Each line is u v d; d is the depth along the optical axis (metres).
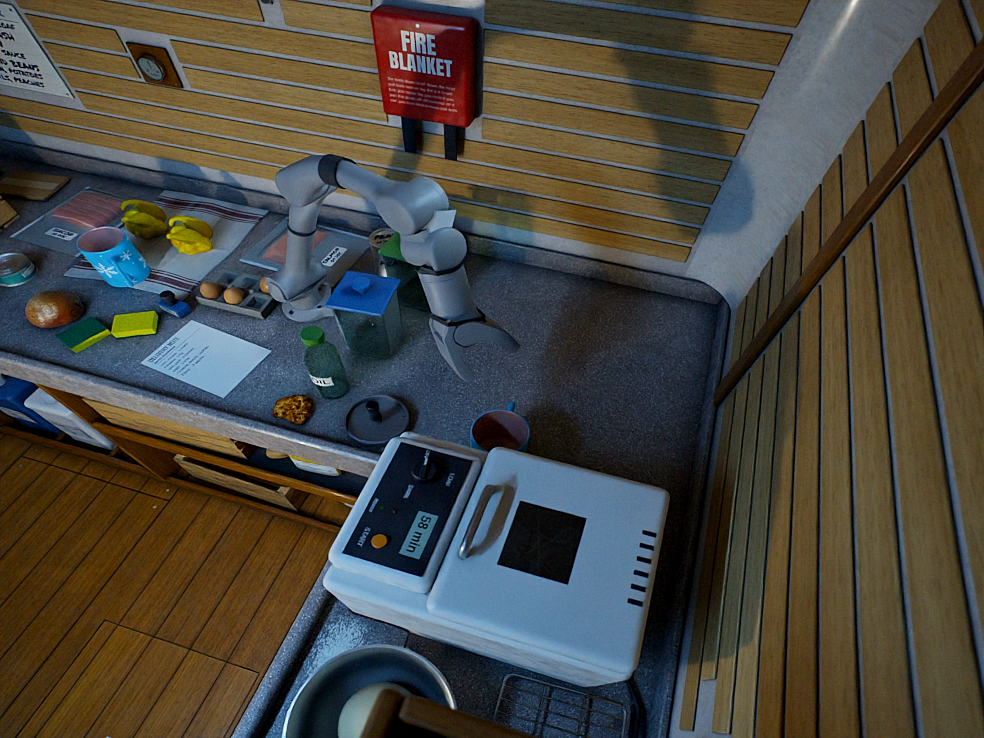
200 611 1.710
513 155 1.140
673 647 0.814
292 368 1.176
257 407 1.115
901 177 0.610
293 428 1.088
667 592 0.917
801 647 0.493
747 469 0.783
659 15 0.857
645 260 1.281
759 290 1.035
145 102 1.304
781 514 0.624
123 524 1.869
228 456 1.540
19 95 1.404
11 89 1.394
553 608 0.618
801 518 0.574
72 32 1.192
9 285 1.297
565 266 1.352
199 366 1.170
